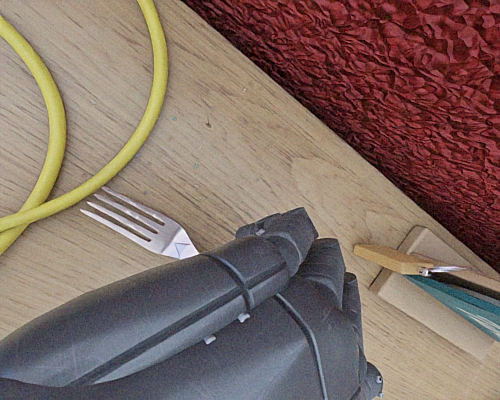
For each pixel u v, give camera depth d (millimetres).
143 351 55
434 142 194
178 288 63
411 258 223
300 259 86
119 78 180
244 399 57
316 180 234
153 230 200
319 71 194
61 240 184
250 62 204
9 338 55
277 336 65
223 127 205
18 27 162
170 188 200
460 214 271
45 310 187
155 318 58
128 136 187
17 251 177
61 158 172
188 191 204
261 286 70
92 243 189
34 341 53
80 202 184
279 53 200
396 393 298
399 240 270
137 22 179
